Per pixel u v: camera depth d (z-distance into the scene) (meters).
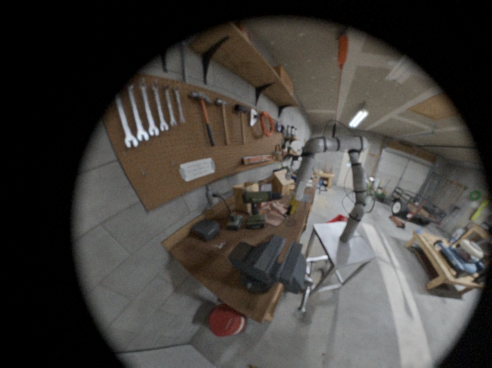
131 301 0.262
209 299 0.860
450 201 1.743
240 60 0.301
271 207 0.832
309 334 0.761
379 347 0.551
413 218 2.524
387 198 3.767
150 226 0.365
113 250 0.209
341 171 4.102
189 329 0.620
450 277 0.569
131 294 0.267
